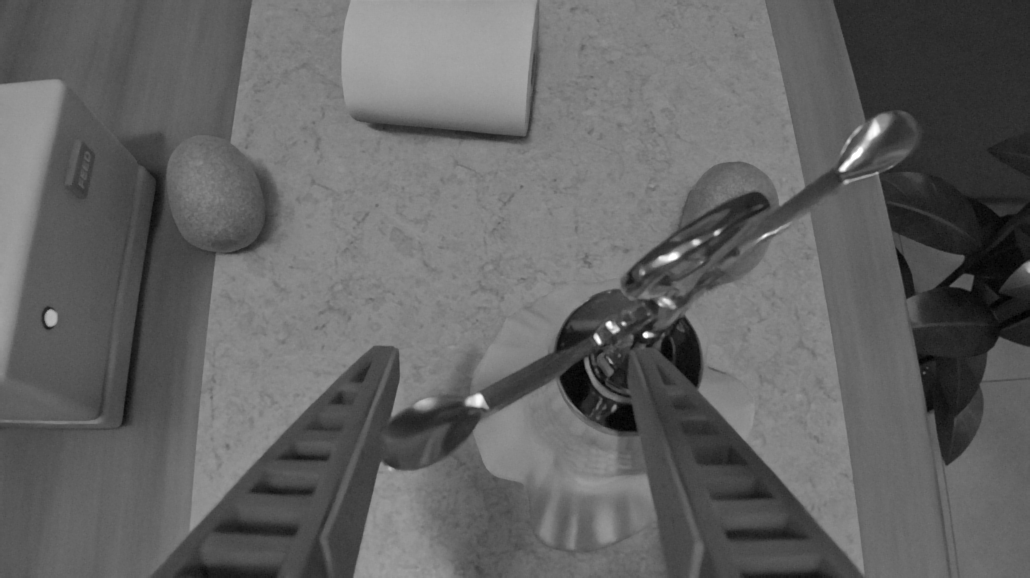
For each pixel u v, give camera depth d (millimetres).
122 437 306
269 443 304
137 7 386
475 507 295
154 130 358
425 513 294
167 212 342
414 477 299
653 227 336
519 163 348
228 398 310
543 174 346
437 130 354
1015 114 845
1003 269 709
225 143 310
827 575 90
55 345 255
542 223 337
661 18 377
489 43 300
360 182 345
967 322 688
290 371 314
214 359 316
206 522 97
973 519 1002
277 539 94
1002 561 980
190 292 328
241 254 333
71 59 375
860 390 310
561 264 330
